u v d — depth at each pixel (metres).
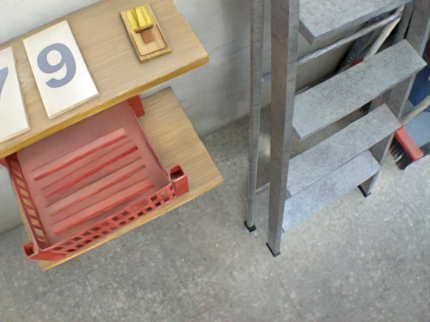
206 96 1.030
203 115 1.145
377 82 0.673
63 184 0.655
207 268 1.130
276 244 1.037
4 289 1.060
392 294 1.082
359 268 1.128
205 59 0.479
